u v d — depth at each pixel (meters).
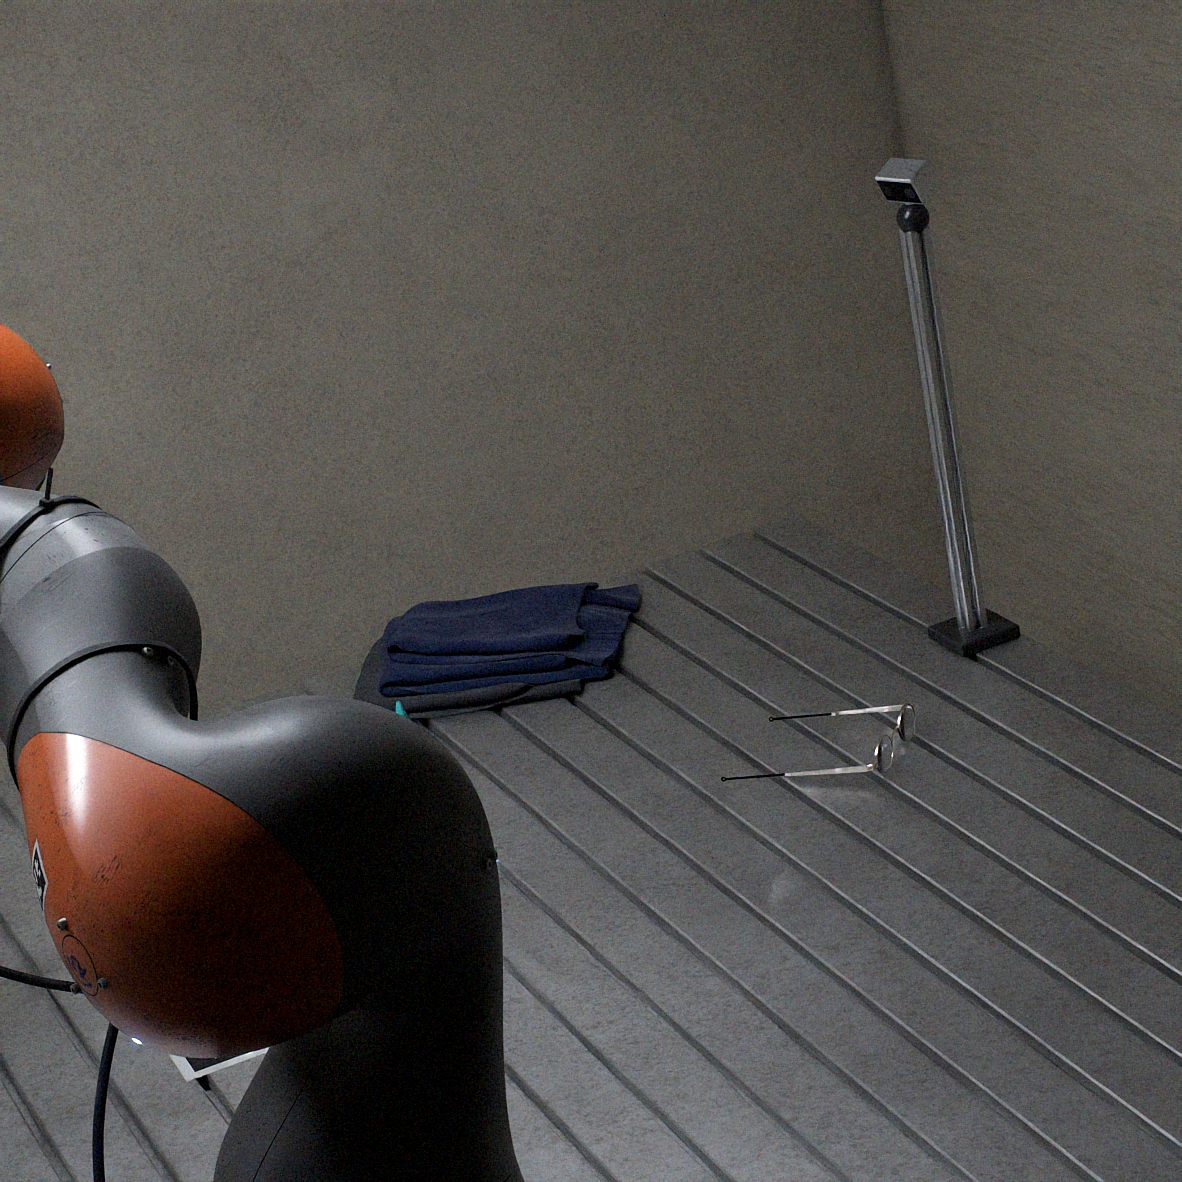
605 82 3.355
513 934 2.386
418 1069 1.693
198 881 1.591
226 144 3.209
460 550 3.438
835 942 2.285
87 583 1.741
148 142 3.176
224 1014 1.602
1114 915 2.249
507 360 3.398
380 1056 1.698
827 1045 2.152
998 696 2.629
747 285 3.488
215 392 3.277
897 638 2.780
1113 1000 2.140
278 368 3.297
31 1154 2.207
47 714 1.689
